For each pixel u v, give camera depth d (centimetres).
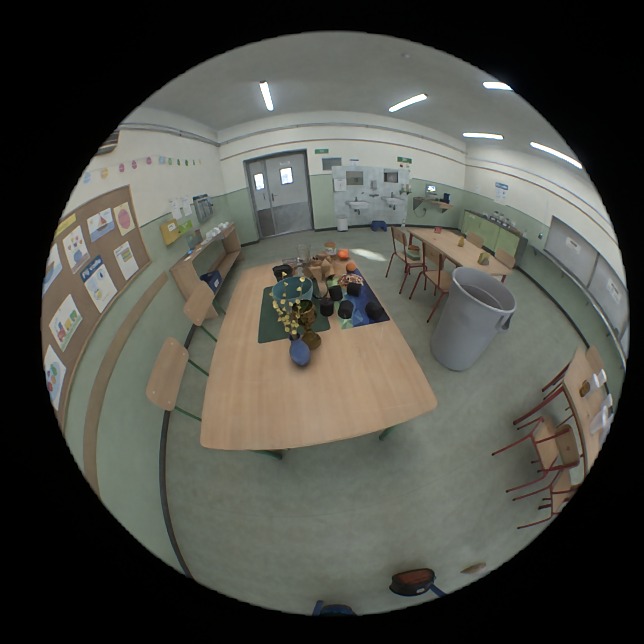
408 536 47.5
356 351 66.8
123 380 64.4
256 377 60.4
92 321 39.7
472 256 148.2
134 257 83.5
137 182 56.4
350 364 62.9
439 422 102.8
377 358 63.9
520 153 107.3
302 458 94.2
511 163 154.4
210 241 187.0
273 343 71.6
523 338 142.3
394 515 61.6
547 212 134.2
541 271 210.2
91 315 38.8
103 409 35.1
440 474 76.0
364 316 79.8
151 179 74.7
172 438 90.8
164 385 53.9
